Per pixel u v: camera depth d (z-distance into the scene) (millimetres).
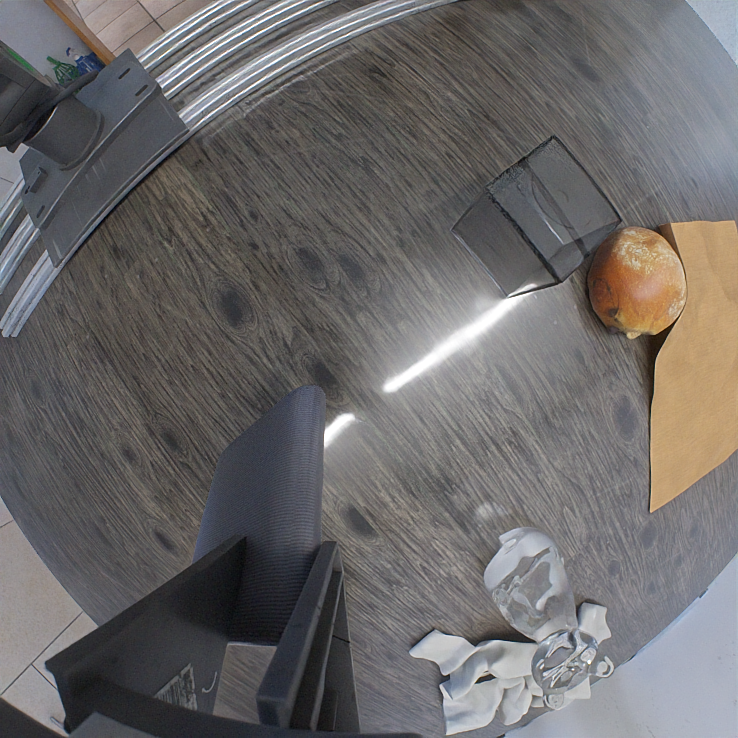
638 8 207
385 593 271
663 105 225
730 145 227
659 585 282
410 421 255
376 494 261
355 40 222
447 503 262
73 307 243
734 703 136
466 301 247
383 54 225
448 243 243
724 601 252
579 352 252
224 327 247
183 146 231
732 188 234
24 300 221
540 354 251
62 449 256
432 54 225
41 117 140
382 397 253
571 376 253
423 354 251
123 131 203
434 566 268
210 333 247
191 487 259
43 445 256
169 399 252
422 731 301
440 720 298
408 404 254
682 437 255
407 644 279
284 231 241
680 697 194
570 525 267
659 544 274
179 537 264
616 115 229
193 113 209
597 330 250
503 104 230
